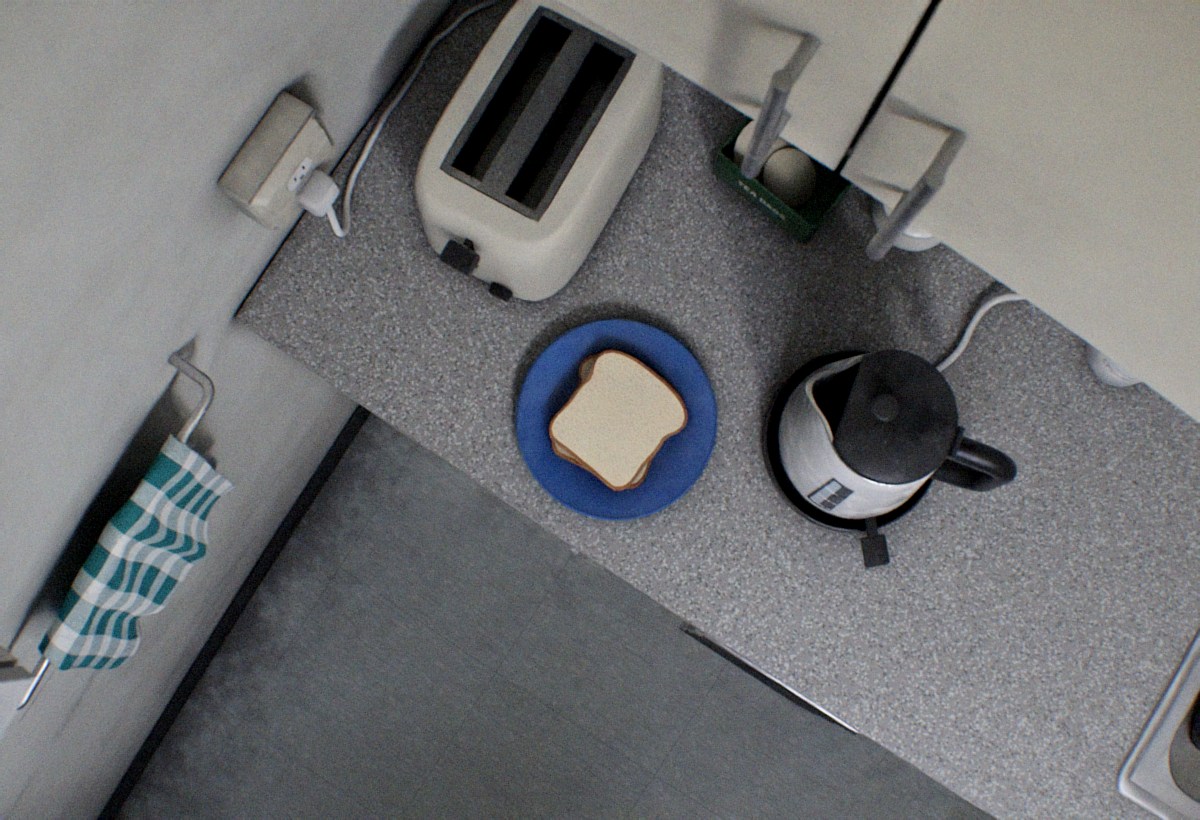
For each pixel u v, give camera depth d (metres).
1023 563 1.467
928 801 2.329
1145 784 1.438
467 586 2.363
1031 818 1.436
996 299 1.480
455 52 1.522
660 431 1.445
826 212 1.435
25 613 1.395
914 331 1.493
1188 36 0.540
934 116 0.771
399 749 2.332
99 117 0.967
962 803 2.329
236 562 2.139
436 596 2.361
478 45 1.523
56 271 1.046
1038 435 1.482
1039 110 0.686
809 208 1.503
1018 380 1.488
